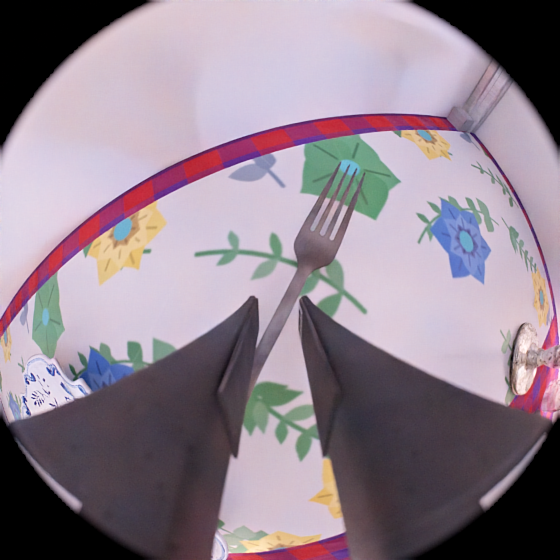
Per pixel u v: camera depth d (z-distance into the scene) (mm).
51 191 82
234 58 76
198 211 129
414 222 129
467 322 114
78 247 126
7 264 82
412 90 127
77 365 105
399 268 122
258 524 81
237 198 131
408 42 67
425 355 110
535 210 125
